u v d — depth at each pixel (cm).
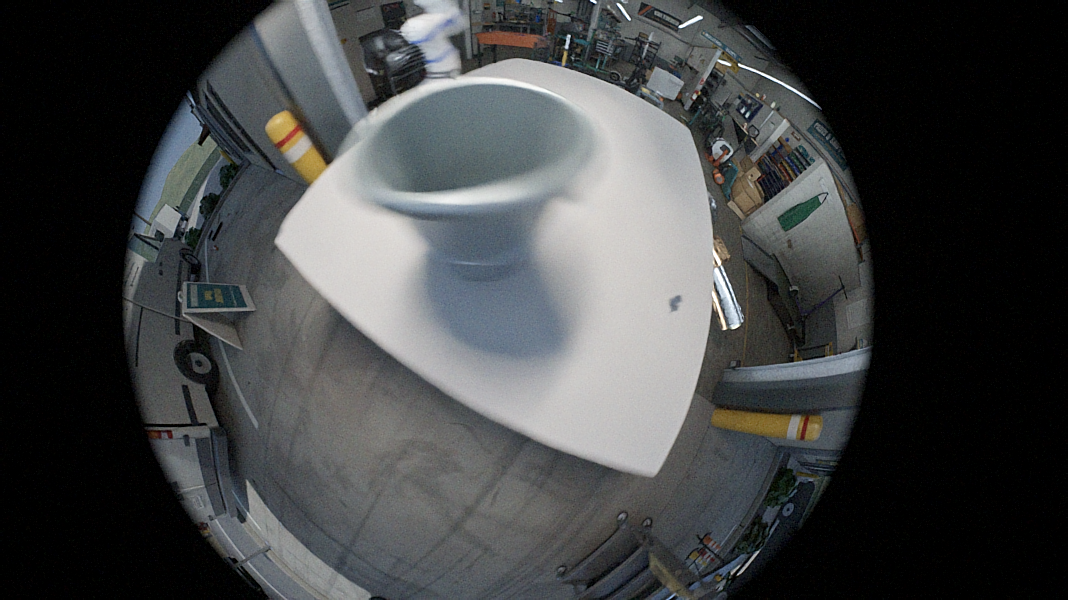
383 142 20.0
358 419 102.3
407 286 39.9
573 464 98.3
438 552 76.4
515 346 37.4
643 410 34.1
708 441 94.5
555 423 34.0
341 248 42.1
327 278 40.2
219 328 79.7
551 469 97.8
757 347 112.8
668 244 43.7
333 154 71.2
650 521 74.5
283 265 127.8
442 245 23.6
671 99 247.6
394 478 93.4
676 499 82.4
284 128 39.6
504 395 35.3
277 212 145.3
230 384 94.5
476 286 40.0
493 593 60.1
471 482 95.3
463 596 57.0
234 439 76.3
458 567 71.8
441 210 13.2
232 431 78.7
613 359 36.8
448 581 64.6
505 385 35.7
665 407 34.0
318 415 100.4
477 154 33.1
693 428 99.3
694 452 93.5
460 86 19.9
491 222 18.3
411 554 73.4
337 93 50.3
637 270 41.5
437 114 23.3
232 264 130.4
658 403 34.3
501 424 105.1
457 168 35.0
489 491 93.8
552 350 37.3
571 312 39.0
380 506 85.8
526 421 34.1
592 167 14.6
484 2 243.5
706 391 106.1
